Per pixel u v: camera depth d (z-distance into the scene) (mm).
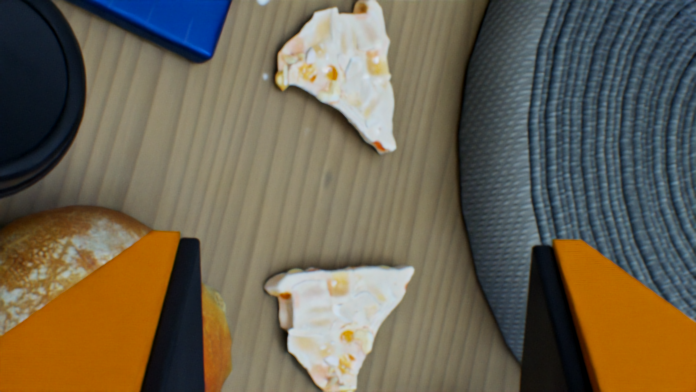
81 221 417
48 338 108
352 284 505
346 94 511
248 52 502
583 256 124
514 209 517
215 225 488
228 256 490
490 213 531
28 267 403
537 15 526
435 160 545
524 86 518
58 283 399
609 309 114
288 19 513
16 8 346
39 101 346
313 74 507
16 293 398
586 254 124
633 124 546
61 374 103
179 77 486
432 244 541
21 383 102
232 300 489
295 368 501
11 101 342
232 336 488
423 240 538
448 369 539
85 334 109
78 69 351
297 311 492
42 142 343
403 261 532
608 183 534
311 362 498
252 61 503
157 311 113
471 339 547
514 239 522
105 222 420
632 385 103
